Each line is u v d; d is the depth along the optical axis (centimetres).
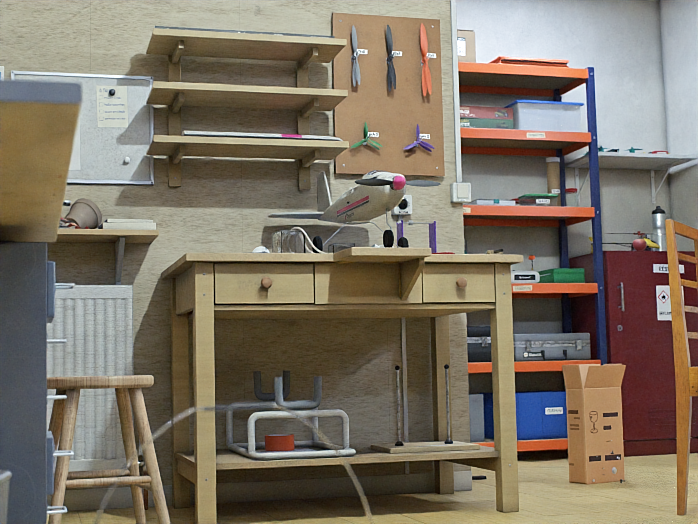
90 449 370.9
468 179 579.4
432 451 356.9
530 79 572.2
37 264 199.3
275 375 400.7
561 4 603.8
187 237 397.2
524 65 548.8
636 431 545.3
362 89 416.6
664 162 586.9
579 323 577.3
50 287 202.1
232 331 398.2
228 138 377.4
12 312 197.4
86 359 373.4
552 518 334.1
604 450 430.4
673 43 606.3
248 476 394.6
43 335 198.4
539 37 598.3
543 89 593.1
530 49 596.2
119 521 348.4
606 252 550.8
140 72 398.5
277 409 399.7
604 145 602.3
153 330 390.9
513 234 583.1
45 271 199.6
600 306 546.7
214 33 379.6
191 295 347.3
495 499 385.2
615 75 608.3
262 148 386.4
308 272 340.5
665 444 551.0
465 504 373.4
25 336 197.6
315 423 392.6
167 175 397.5
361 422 407.4
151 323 390.9
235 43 386.6
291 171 409.6
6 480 147.2
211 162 402.1
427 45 421.0
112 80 394.6
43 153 136.9
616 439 433.8
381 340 412.4
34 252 199.4
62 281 384.3
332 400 405.3
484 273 355.7
